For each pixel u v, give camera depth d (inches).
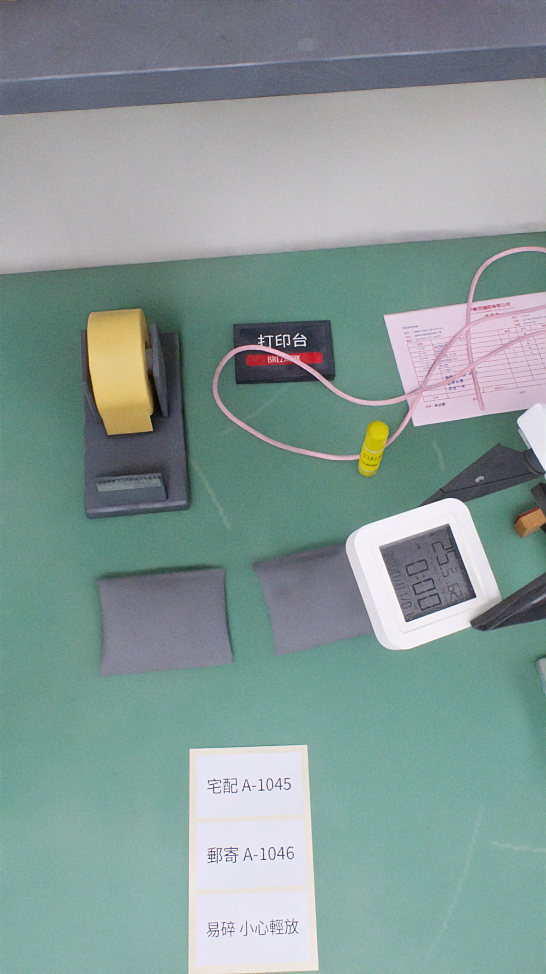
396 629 19.86
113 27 17.13
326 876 26.65
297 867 26.70
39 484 32.23
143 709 28.76
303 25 17.20
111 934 25.93
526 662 29.52
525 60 17.35
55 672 29.26
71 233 37.94
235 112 32.72
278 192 36.94
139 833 27.13
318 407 33.73
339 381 34.24
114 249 39.22
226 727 28.53
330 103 32.80
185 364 34.52
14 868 26.68
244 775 27.84
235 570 30.85
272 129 33.68
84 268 36.52
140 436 32.15
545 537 31.48
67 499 31.98
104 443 32.01
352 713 28.75
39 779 27.79
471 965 25.66
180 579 29.90
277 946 25.78
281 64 16.82
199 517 31.71
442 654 29.62
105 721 28.58
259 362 33.93
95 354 28.83
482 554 20.62
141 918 26.12
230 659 28.87
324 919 26.14
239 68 16.80
